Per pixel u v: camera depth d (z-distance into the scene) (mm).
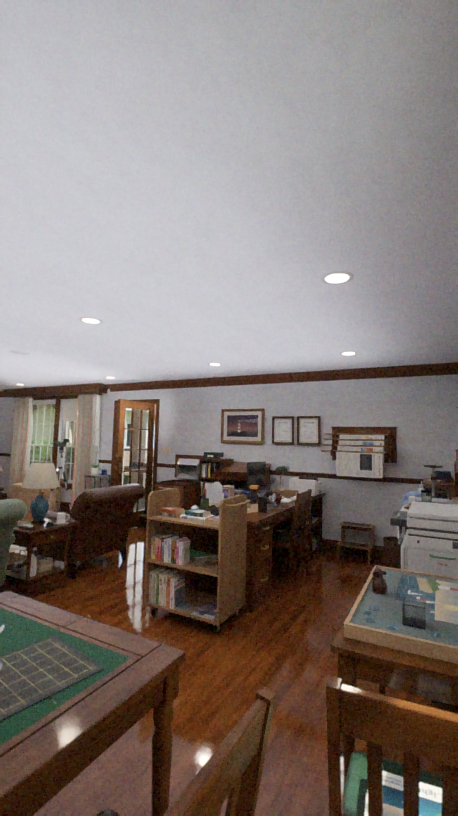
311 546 4790
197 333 3608
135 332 3618
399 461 4886
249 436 5870
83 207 1645
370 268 2169
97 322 3310
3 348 4402
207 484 4026
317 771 1681
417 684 1248
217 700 2145
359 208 1610
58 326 3468
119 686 1071
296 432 5555
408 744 787
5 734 879
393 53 951
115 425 7180
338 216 1672
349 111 1130
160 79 1040
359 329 3357
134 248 2001
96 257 2109
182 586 3156
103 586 3763
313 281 2368
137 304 2851
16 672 1113
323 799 1543
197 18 881
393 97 1077
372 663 1316
